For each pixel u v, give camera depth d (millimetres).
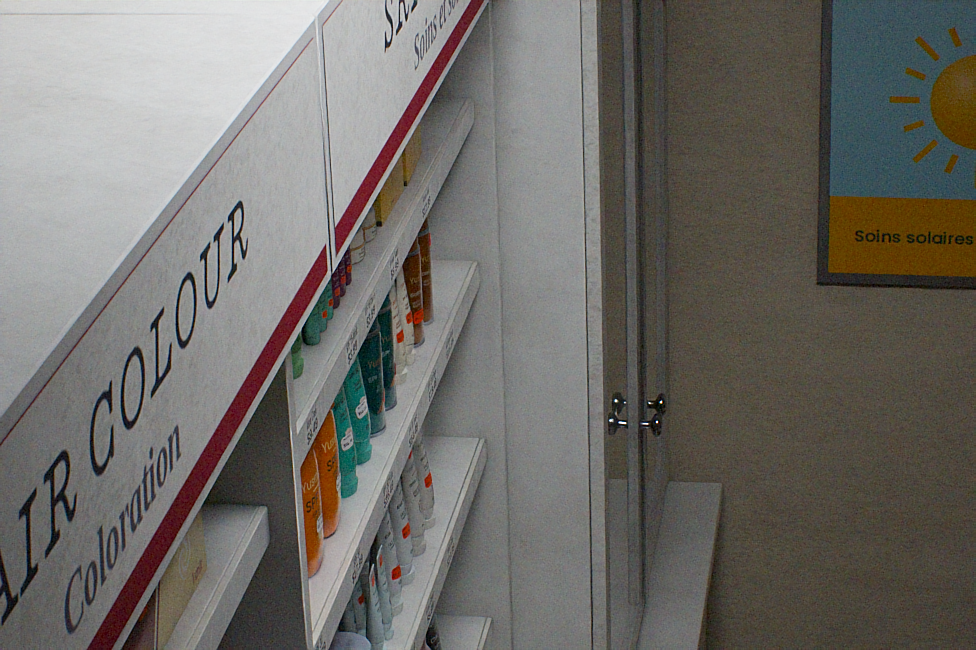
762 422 3881
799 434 3878
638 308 3266
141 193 1338
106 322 1222
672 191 3749
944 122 3616
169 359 1336
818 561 3965
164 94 1507
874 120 3634
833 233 3717
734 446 3906
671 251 3789
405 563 2544
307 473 2067
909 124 3627
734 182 3726
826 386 3837
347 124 1774
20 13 1704
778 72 3643
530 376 2861
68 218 1305
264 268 1543
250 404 1518
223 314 1447
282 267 1590
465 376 2853
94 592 1214
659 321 3689
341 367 2070
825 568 3968
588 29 2681
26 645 1113
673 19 3637
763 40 3627
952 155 3635
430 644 2745
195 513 1401
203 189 1394
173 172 1368
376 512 2239
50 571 1145
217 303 1433
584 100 2715
